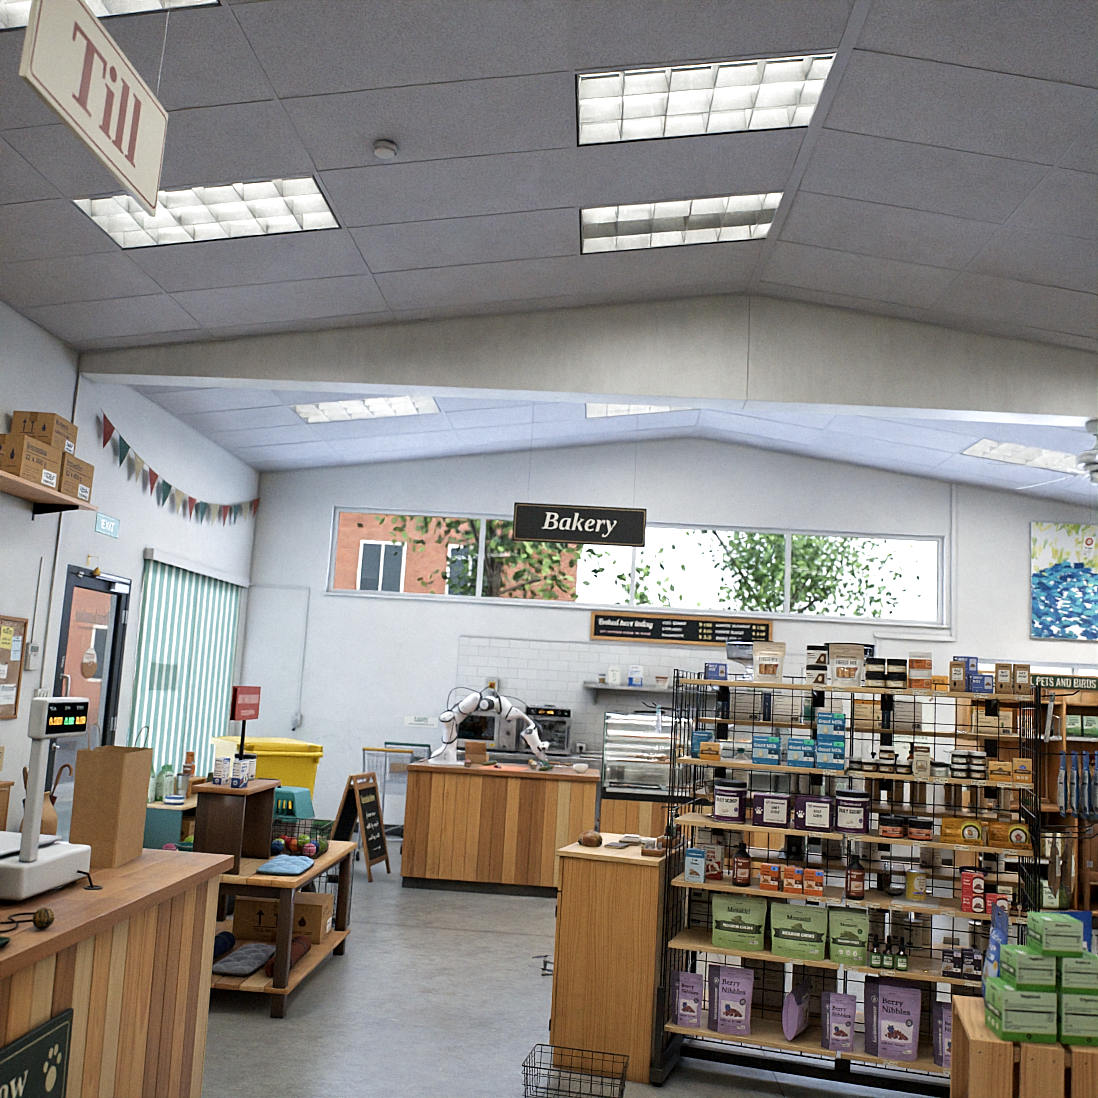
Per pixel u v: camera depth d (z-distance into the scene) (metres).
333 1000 4.848
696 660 10.313
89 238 5.326
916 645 10.244
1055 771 7.936
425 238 5.654
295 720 10.352
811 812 4.002
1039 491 10.158
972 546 10.355
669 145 4.855
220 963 4.751
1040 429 8.332
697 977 4.077
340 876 5.710
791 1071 4.130
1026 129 4.460
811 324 6.743
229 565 10.031
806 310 6.758
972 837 3.822
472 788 7.673
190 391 7.971
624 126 4.771
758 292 6.763
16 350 6.187
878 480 10.491
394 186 5.053
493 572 14.684
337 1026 4.485
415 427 9.510
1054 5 3.691
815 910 3.960
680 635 10.347
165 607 8.524
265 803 5.134
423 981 5.257
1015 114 4.372
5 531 6.176
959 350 6.675
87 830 2.999
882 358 6.691
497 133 4.643
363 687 10.433
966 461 9.632
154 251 5.545
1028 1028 2.115
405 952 5.804
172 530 8.641
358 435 9.638
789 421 9.478
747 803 7.565
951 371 6.658
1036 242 5.407
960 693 3.875
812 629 10.312
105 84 2.285
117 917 2.504
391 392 6.997
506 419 9.469
